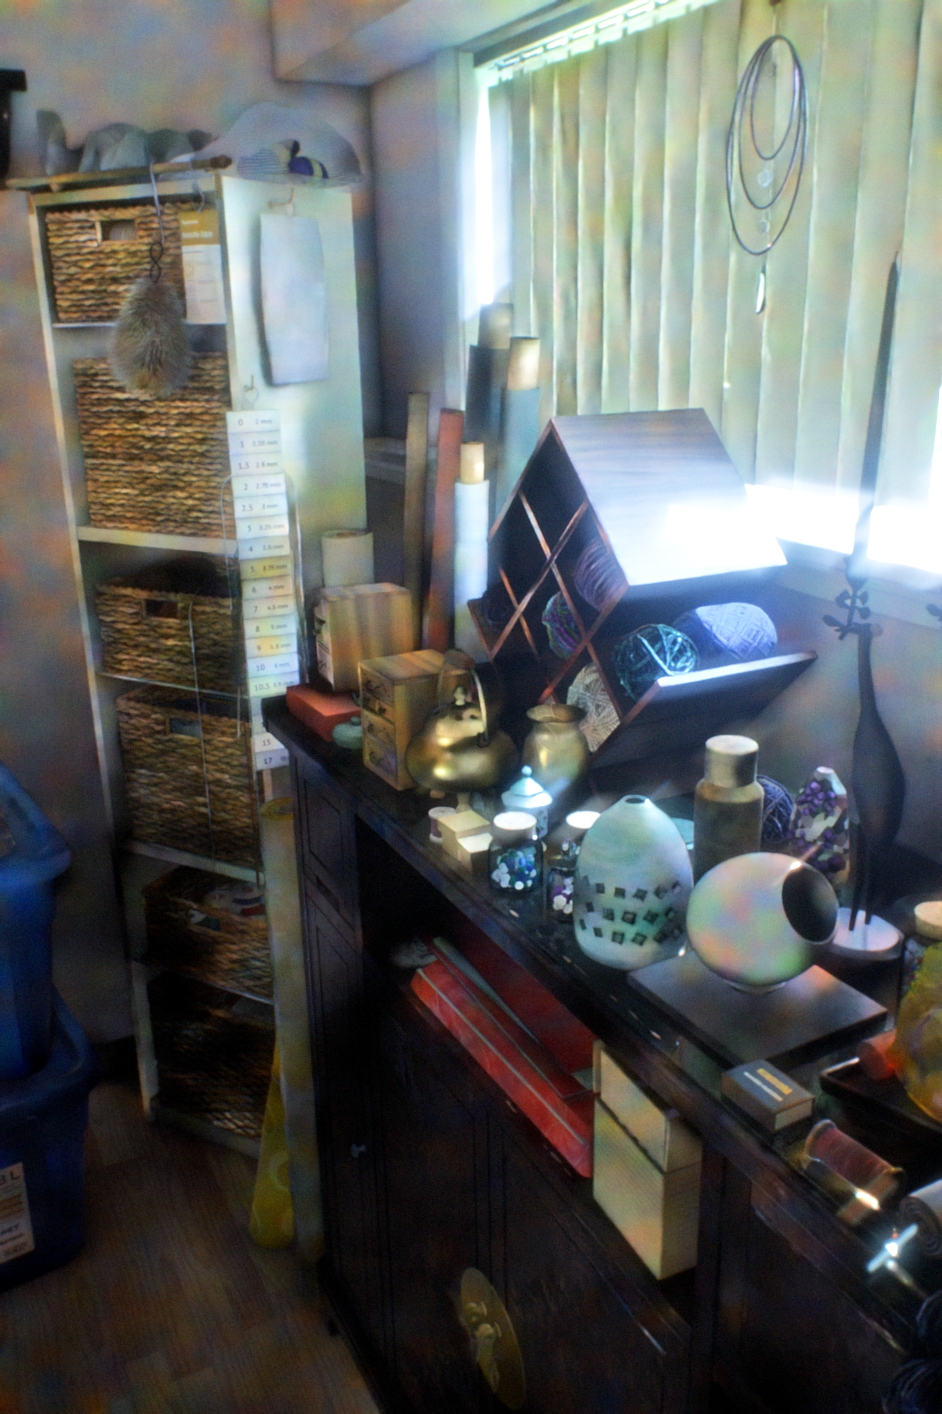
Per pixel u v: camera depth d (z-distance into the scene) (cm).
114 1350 196.9
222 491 193.1
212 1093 239.1
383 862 151.5
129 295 179.7
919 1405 49.7
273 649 197.6
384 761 140.0
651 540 123.2
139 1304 206.0
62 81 211.5
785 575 134.6
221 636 202.3
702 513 127.6
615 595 121.8
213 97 223.6
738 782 106.1
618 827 97.1
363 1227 175.5
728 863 92.3
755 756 106.3
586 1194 109.2
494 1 174.5
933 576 114.8
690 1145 95.6
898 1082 82.0
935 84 124.8
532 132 194.7
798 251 145.7
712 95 155.3
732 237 156.2
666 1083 86.7
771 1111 78.7
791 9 140.8
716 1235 88.8
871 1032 90.8
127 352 179.5
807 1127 80.4
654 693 118.3
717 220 158.2
